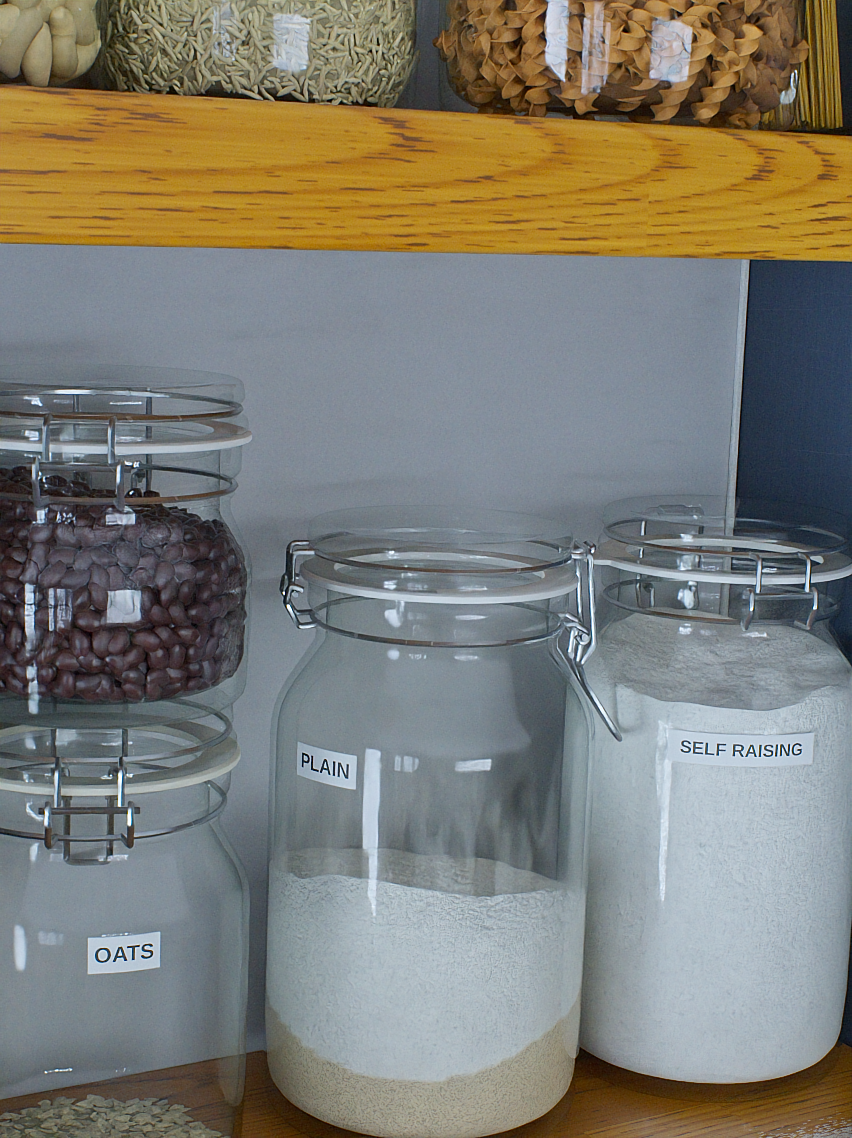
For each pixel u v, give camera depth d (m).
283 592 0.801
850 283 0.879
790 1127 0.819
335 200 0.597
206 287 0.805
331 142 0.594
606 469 0.914
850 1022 0.906
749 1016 0.825
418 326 0.855
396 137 0.604
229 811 0.849
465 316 0.866
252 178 0.583
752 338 0.934
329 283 0.832
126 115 0.562
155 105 0.566
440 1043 0.762
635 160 0.647
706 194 0.662
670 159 0.653
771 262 0.920
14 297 0.768
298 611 0.803
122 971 0.694
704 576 0.806
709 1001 0.823
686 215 0.660
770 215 0.677
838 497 0.893
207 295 0.806
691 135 0.656
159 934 0.698
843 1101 0.844
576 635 0.794
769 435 0.928
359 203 0.601
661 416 0.924
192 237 0.577
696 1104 0.837
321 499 0.846
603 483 0.915
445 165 0.614
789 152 0.676
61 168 0.555
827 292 0.891
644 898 0.824
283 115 0.585
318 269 0.828
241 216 0.584
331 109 0.593
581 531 0.913
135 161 0.565
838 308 0.886
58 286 0.776
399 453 0.861
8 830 0.697
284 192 0.589
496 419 0.881
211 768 0.714
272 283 0.819
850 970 0.904
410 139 0.606
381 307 0.845
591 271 0.893
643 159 0.648
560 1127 0.811
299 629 0.851
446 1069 0.764
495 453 0.884
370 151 0.600
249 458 0.827
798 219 0.683
